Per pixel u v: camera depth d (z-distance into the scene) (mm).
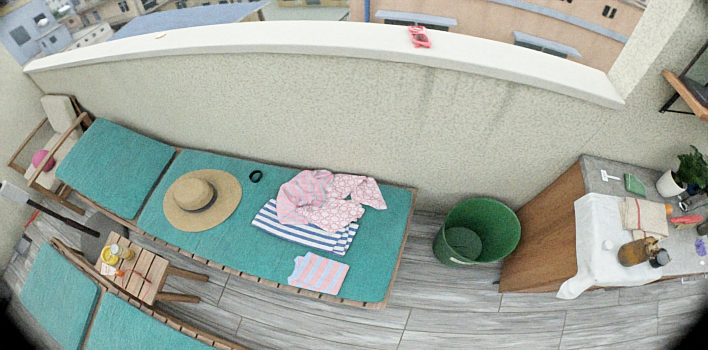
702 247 435
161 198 1155
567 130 711
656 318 763
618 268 486
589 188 680
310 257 983
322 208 1078
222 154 1427
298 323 1085
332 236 1029
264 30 742
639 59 442
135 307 788
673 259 450
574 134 715
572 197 786
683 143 536
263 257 984
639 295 917
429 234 1403
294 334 1041
